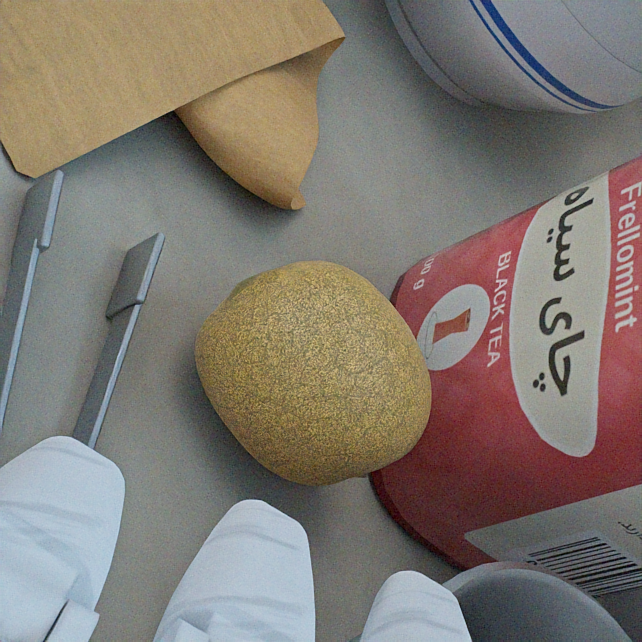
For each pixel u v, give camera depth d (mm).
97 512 107
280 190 297
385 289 340
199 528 268
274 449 262
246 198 312
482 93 382
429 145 377
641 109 490
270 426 258
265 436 261
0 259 254
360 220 342
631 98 376
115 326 263
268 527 127
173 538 262
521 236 309
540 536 298
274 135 294
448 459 293
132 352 270
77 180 275
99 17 275
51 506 102
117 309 265
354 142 351
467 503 295
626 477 271
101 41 274
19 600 88
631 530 289
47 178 258
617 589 318
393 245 348
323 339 250
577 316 278
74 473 111
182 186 298
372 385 253
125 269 273
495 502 292
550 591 249
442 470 294
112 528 108
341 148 346
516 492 287
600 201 293
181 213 294
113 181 283
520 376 282
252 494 282
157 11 283
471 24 354
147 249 270
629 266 274
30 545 97
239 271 302
